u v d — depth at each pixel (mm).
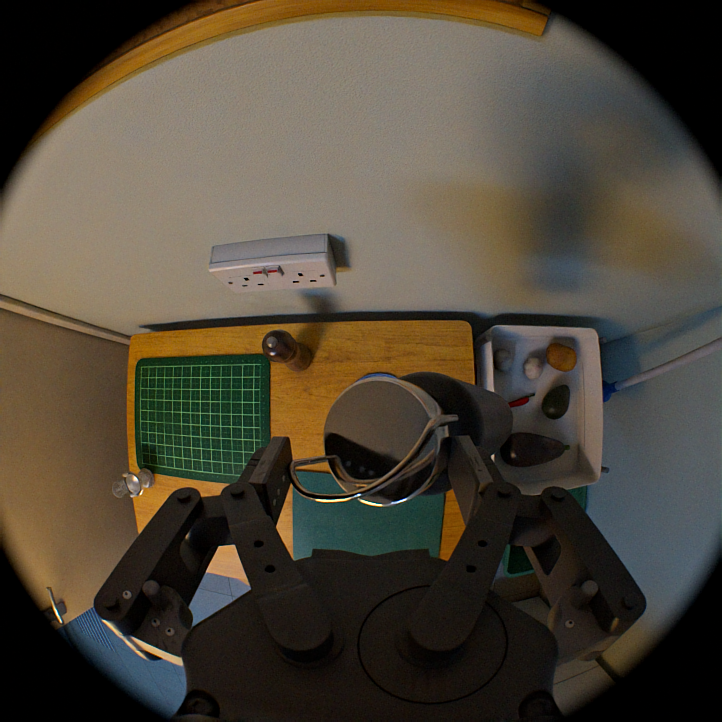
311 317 696
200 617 1251
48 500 464
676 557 464
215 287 480
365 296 562
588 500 1020
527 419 694
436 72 127
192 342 642
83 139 122
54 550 433
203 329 644
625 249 306
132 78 93
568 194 230
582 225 278
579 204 241
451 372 617
